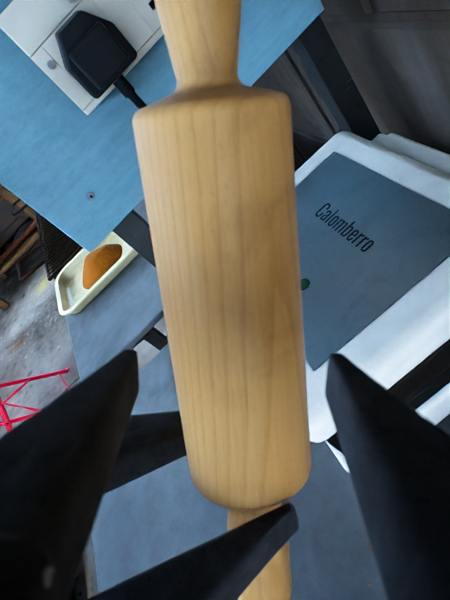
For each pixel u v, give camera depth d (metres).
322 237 0.387
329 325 0.332
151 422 0.218
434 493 0.078
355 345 0.311
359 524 0.357
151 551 0.460
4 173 0.420
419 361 0.303
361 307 0.323
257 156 0.134
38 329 2.904
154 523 0.476
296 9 0.450
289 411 0.166
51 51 0.361
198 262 0.143
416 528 0.073
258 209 0.139
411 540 0.072
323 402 0.303
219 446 0.167
